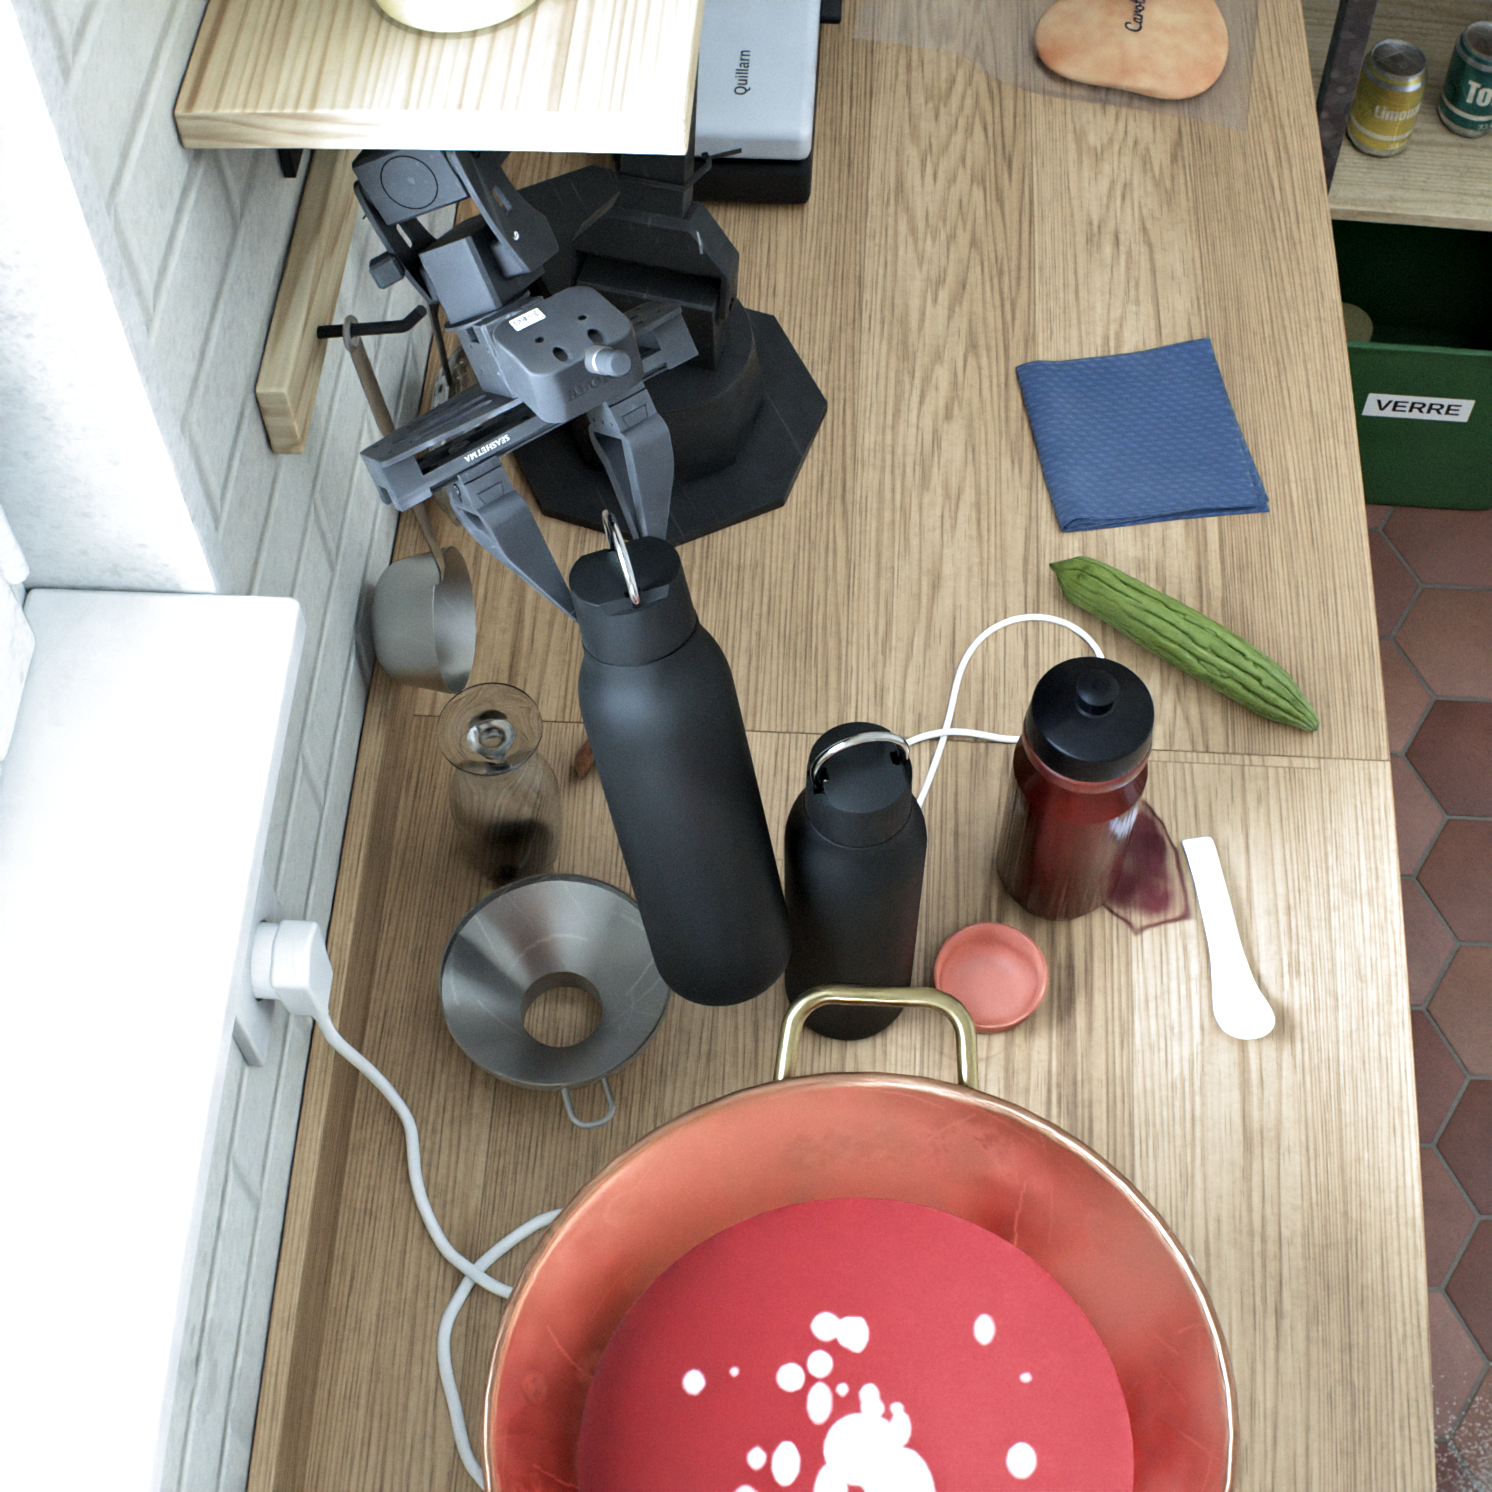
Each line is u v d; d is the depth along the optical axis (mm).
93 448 913
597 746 1037
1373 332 2713
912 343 1548
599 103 877
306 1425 1163
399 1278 1219
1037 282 1576
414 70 889
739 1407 1057
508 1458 982
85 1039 889
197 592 1000
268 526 1084
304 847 1191
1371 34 2282
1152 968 1309
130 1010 895
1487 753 2414
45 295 830
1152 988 1302
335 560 1232
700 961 1115
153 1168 861
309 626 1180
